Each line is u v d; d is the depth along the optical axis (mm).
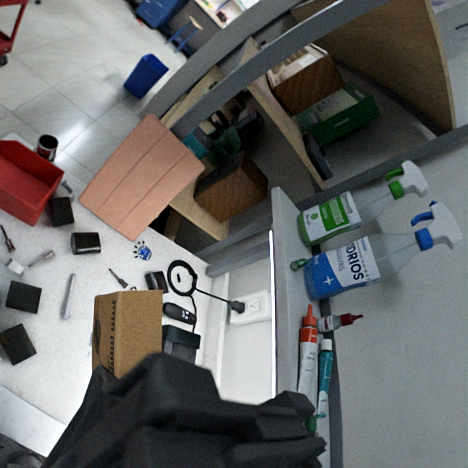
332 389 298
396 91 548
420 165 455
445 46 263
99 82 1548
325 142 632
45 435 214
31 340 277
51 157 351
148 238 572
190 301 607
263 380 457
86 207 453
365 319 390
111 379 85
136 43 2210
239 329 582
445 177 395
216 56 1455
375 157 566
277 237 380
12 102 886
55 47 1206
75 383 305
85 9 1584
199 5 2377
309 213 441
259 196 646
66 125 1207
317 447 56
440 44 230
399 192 342
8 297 251
